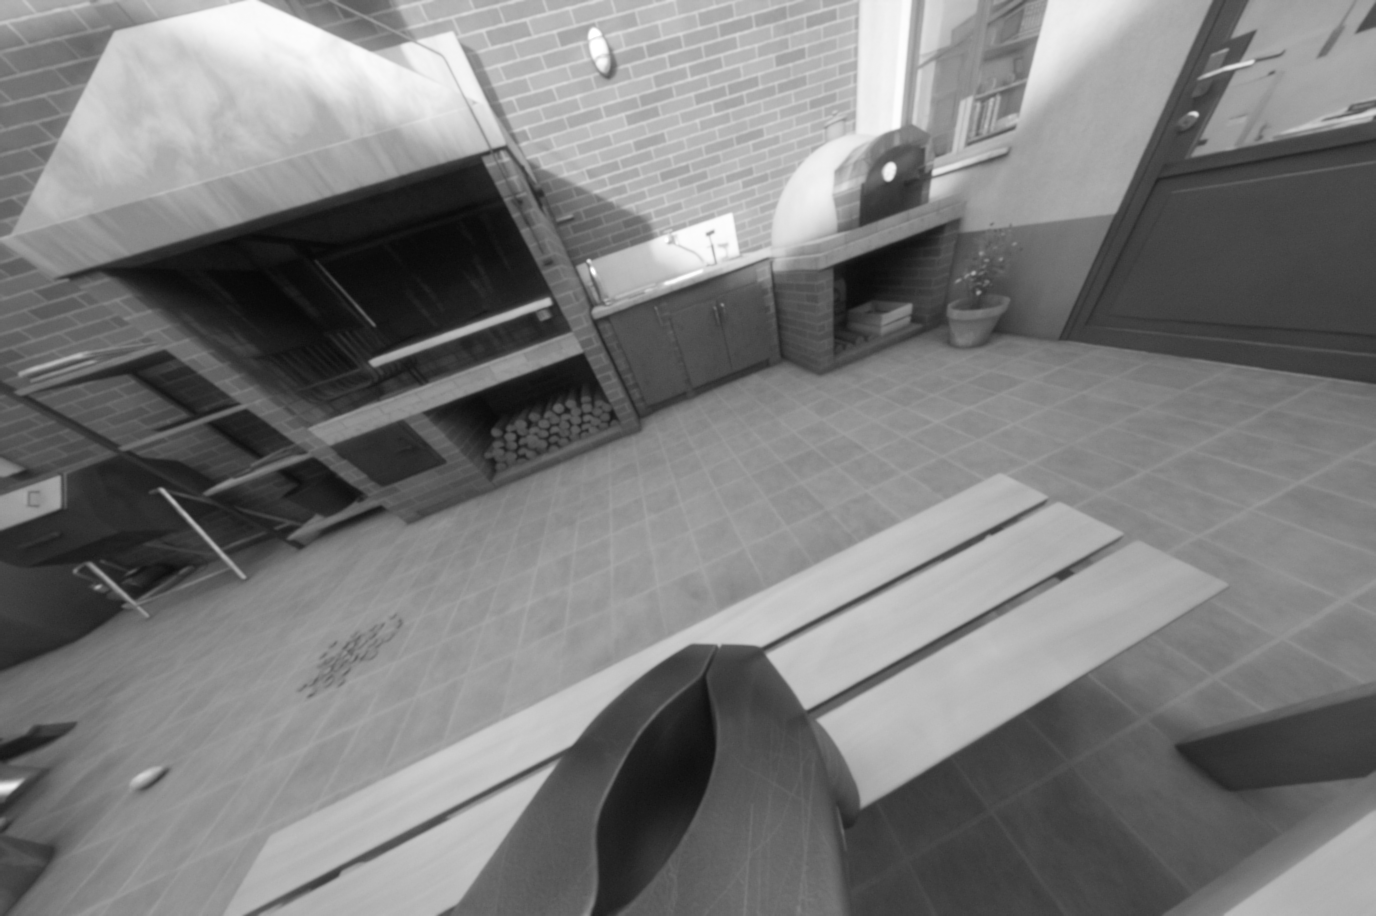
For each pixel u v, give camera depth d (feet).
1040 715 2.138
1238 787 1.676
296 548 7.709
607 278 7.805
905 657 1.503
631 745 0.226
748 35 6.338
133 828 3.261
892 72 6.748
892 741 1.276
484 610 4.332
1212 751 1.722
